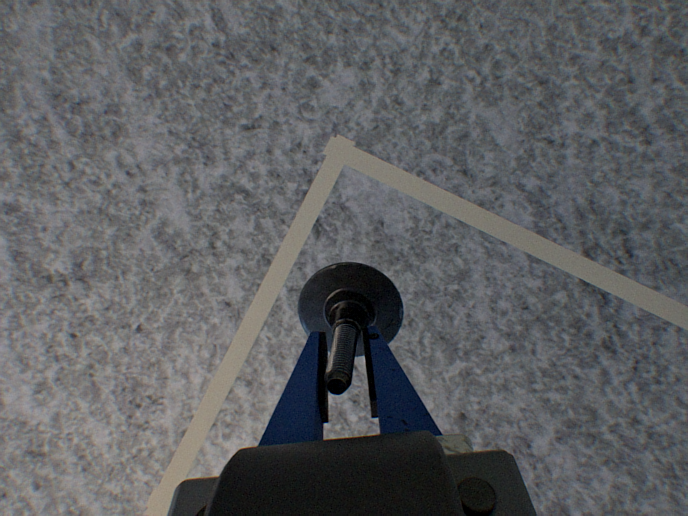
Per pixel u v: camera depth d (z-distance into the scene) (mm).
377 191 454
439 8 463
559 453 426
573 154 443
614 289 432
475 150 450
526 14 456
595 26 450
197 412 452
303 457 63
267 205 461
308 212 458
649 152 438
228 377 452
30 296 473
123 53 484
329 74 466
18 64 491
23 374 468
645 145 439
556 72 450
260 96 470
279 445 70
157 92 478
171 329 460
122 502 452
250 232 461
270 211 461
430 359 440
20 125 486
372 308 166
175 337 459
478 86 454
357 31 467
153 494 450
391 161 456
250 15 476
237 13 477
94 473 456
